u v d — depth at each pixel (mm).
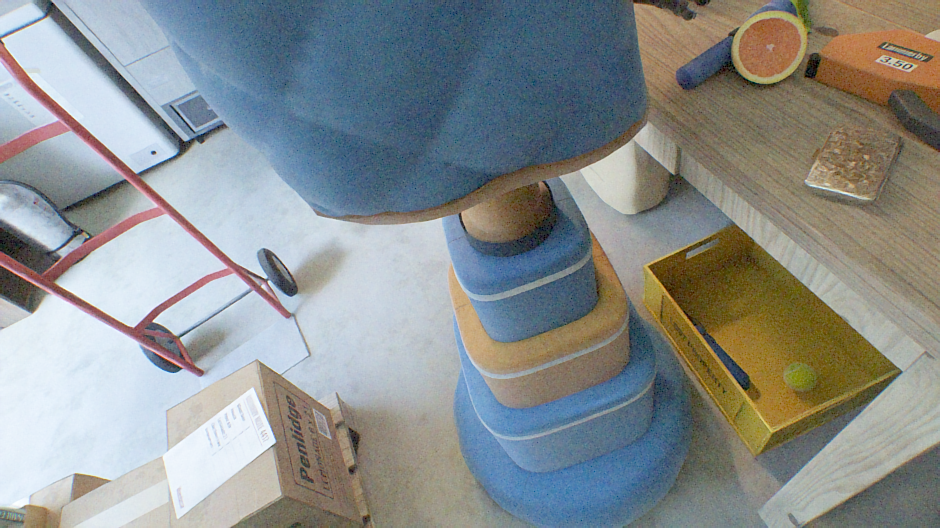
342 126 281
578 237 619
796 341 1207
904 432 497
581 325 715
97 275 2147
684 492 1091
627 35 287
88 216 2470
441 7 243
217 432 968
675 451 1005
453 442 1294
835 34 597
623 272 1472
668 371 1081
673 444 1003
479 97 285
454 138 305
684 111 583
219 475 910
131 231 2286
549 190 652
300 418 1099
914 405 466
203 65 259
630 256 1500
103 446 1579
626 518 1000
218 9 220
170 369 1590
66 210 2566
